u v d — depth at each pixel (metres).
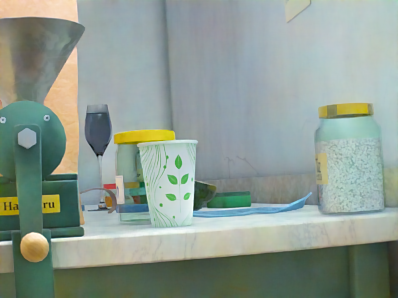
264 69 1.695
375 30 1.178
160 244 0.869
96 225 1.106
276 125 1.639
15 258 0.816
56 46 0.869
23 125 0.798
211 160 2.163
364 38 1.216
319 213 1.082
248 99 1.816
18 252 0.817
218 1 2.019
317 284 1.117
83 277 1.033
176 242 0.874
